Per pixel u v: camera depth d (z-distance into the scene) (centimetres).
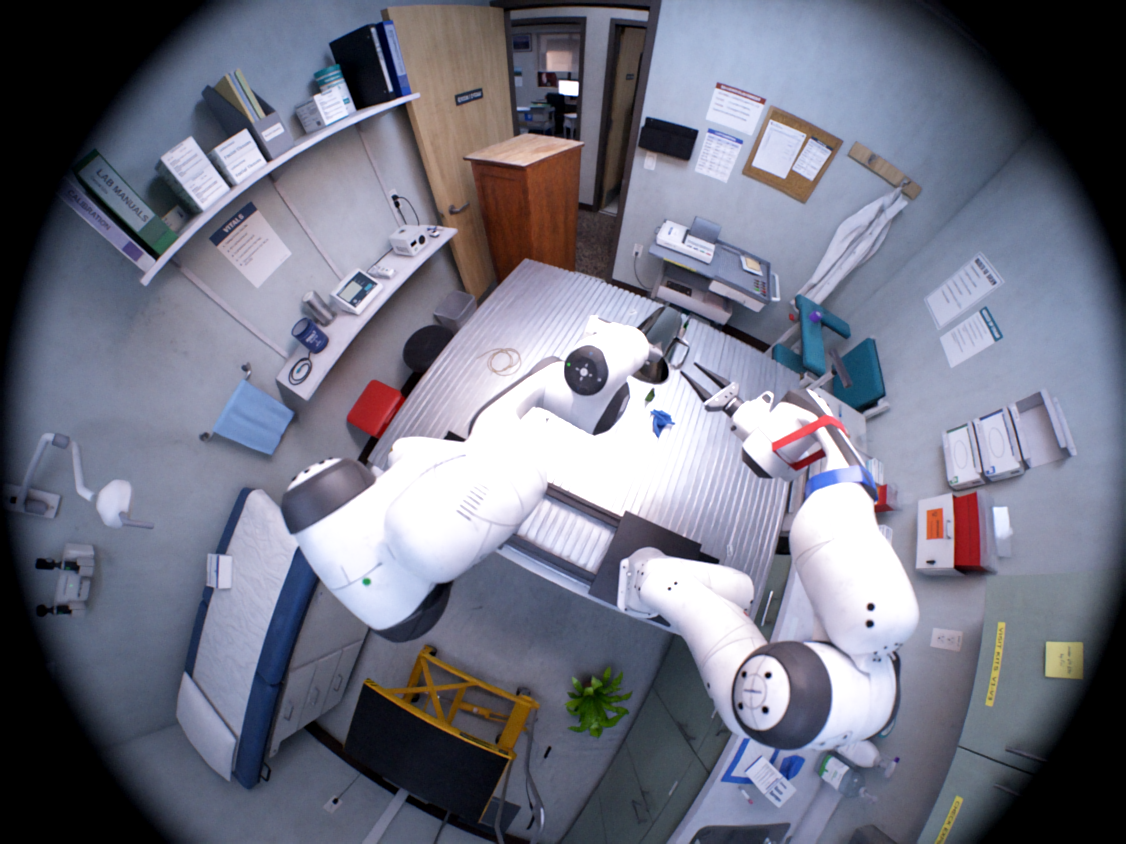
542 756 115.0
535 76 337.4
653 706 112.7
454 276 184.5
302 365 92.3
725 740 61.9
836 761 43.5
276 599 71.0
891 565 16.0
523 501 25.9
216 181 28.9
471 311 188.7
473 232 157.2
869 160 66.4
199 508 65.9
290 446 111.1
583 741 119.9
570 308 120.6
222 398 69.4
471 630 142.6
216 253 47.0
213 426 65.0
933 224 67.4
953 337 65.6
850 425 111.0
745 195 122.7
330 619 96.4
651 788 71.5
